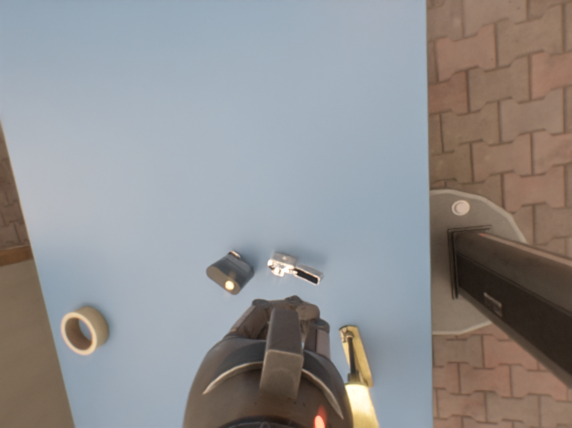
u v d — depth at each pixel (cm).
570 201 80.8
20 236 151.4
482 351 95.1
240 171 34.3
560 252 83.6
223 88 33.0
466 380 97.8
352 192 30.9
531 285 41.9
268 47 30.8
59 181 43.1
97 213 42.0
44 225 45.8
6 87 42.8
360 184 30.5
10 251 124.2
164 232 39.1
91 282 45.0
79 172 41.6
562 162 79.6
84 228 43.3
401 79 27.7
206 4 31.9
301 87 30.5
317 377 8.8
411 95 27.7
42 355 65.8
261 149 33.0
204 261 38.1
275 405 7.5
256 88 31.9
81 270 45.1
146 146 37.5
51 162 42.9
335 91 29.6
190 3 32.4
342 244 32.2
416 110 27.8
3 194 149.4
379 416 34.7
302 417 7.4
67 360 50.2
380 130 29.0
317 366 9.5
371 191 30.3
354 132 29.8
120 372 46.7
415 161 28.6
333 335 34.6
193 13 32.5
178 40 33.6
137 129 37.4
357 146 29.9
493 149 83.8
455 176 87.9
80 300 46.4
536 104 79.0
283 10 29.6
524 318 44.5
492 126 82.9
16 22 40.1
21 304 62.8
